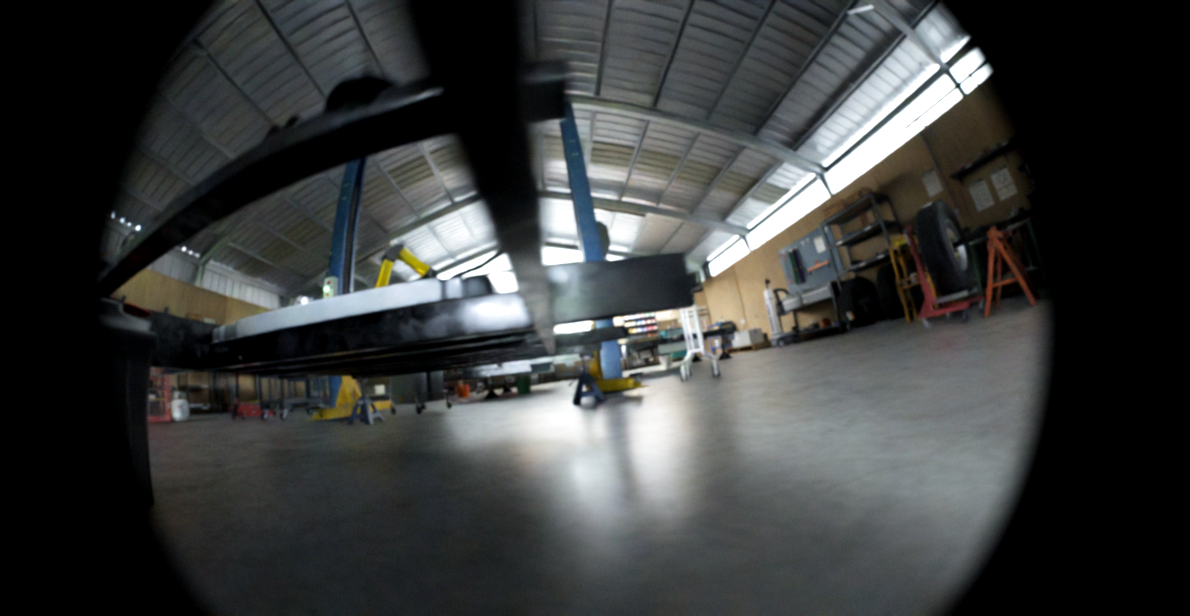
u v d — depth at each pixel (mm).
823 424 622
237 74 1554
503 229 225
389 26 2358
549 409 2233
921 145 2067
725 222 6988
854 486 311
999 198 1171
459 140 125
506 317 736
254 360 656
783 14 2002
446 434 1527
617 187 6498
